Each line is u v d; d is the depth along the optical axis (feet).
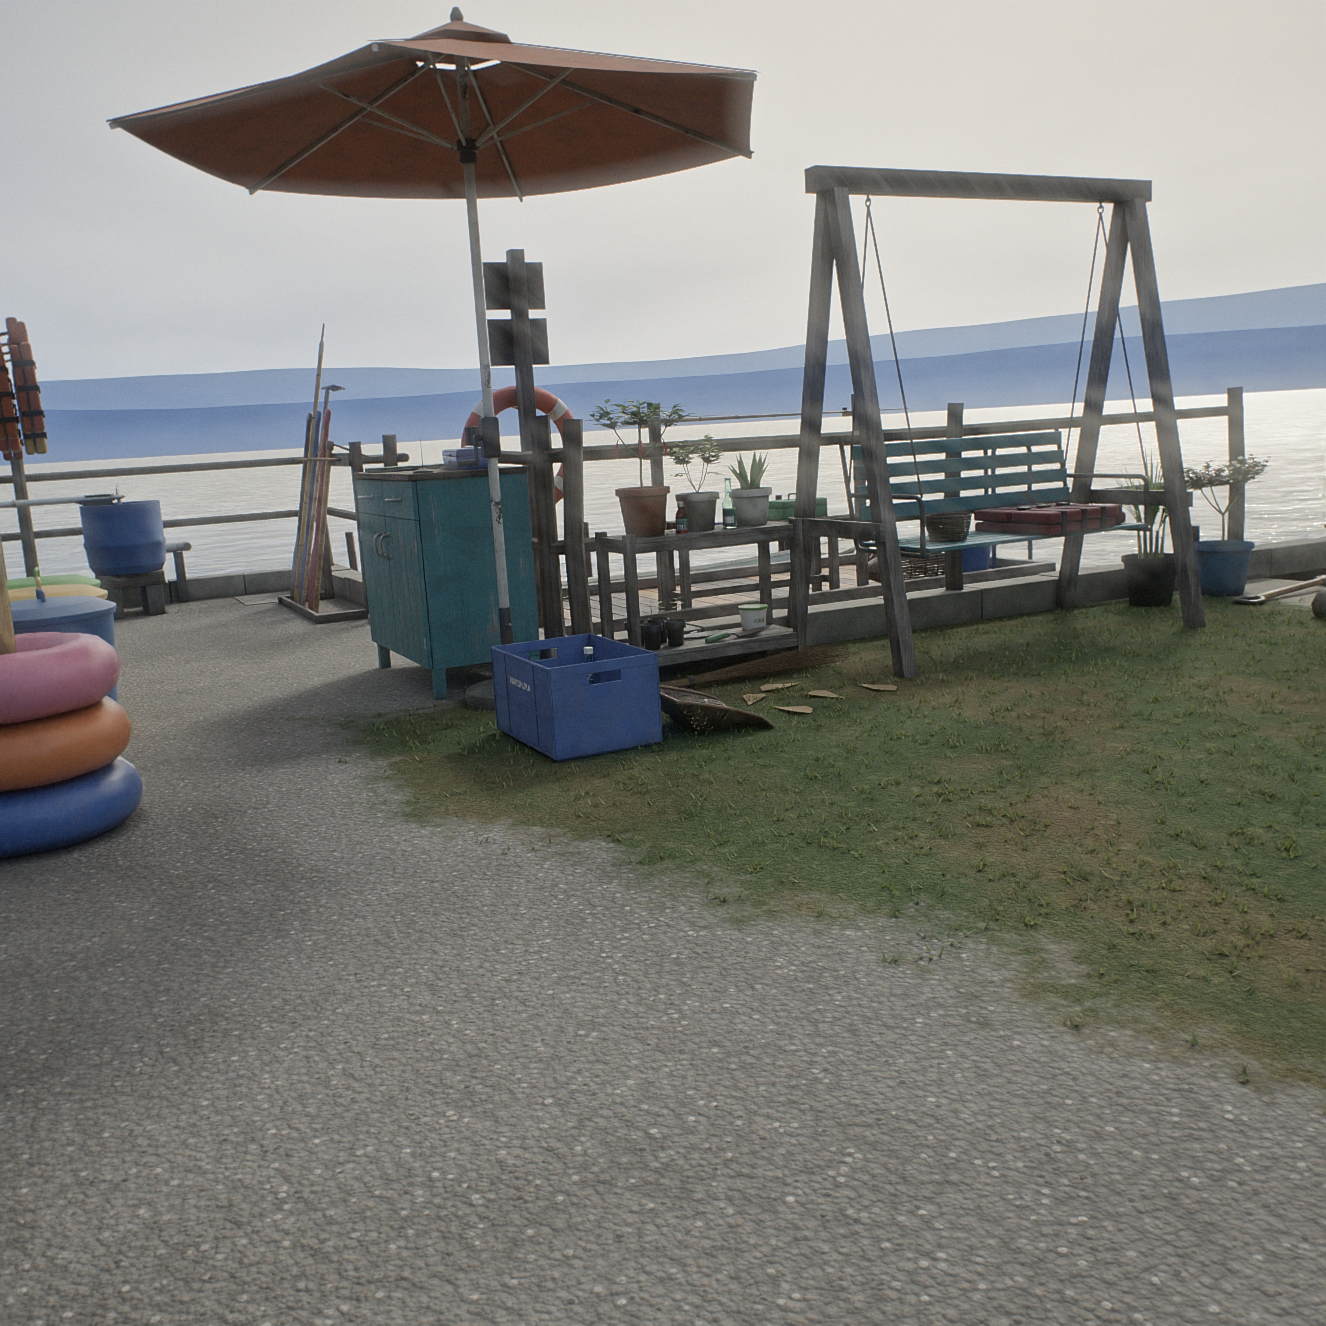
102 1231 5.486
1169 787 10.808
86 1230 5.499
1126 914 8.226
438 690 16.289
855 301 15.945
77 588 14.634
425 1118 6.247
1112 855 9.307
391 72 14.791
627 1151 5.860
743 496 16.933
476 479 16.130
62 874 10.260
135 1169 5.948
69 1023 7.534
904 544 17.118
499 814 11.196
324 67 12.011
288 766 13.319
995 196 17.161
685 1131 5.998
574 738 12.849
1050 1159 5.607
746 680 16.370
